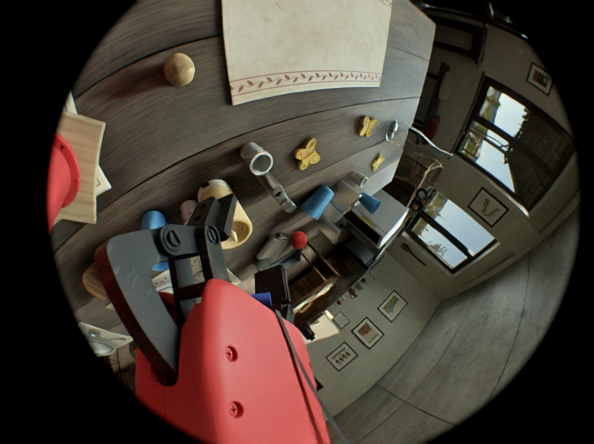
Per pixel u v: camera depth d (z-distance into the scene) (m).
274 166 0.395
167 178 0.240
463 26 0.795
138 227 0.235
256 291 0.141
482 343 1.018
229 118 0.260
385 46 0.340
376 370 2.292
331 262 3.487
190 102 0.199
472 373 0.767
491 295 1.555
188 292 0.057
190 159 0.254
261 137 0.326
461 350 1.246
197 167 0.271
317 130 0.409
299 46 0.239
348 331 2.906
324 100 0.362
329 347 2.687
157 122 0.180
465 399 0.532
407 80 0.504
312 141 0.408
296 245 0.584
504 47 0.673
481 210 1.833
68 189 0.086
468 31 0.838
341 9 0.216
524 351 0.409
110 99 0.107
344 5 0.211
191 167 0.263
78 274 0.135
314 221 0.689
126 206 0.200
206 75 0.189
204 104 0.216
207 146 0.263
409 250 3.392
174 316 0.055
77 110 0.070
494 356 0.702
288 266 2.188
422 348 2.097
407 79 0.501
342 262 3.487
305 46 0.244
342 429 1.154
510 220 1.461
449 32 1.073
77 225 0.125
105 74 0.081
